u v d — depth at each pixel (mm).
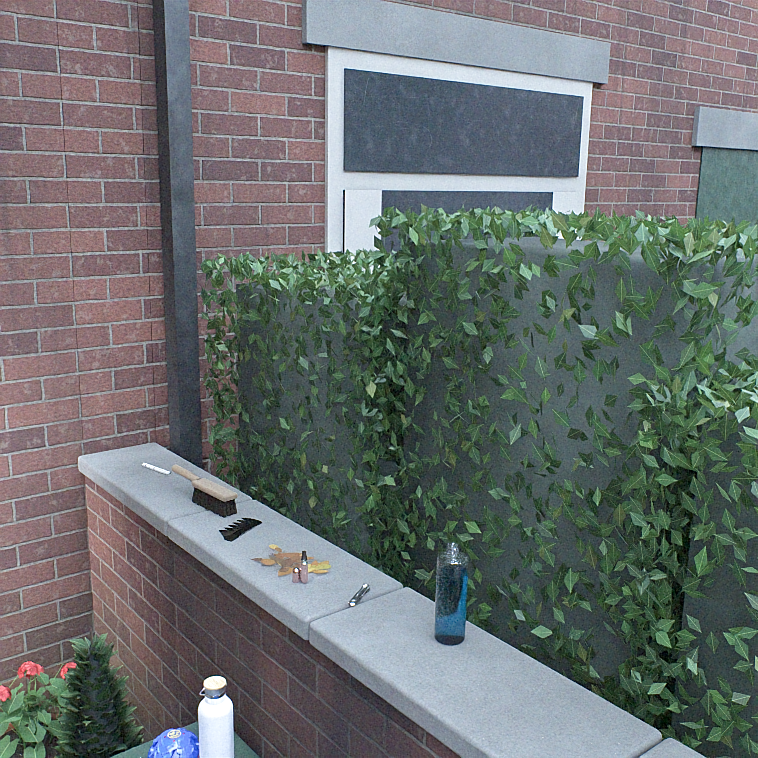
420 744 1531
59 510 2744
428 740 1511
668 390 1397
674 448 1452
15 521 2662
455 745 1413
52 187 2548
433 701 1476
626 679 1521
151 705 2566
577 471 1702
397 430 2049
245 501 2381
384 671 1564
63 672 2503
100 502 2694
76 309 2660
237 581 1961
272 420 2494
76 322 2667
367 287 1977
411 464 2021
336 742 1756
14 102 2440
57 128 2526
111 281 2714
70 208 2592
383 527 2147
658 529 1476
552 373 1721
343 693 1712
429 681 1535
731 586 1413
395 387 2114
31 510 2687
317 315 2244
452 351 1851
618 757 1341
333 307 2085
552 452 1679
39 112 2487
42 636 2786
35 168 2508
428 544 1990
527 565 1749
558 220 1574
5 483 2621
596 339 1558
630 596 1578
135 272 2758
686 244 1402
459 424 1877
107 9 2553
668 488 1559
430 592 2116
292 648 1851
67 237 2602
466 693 1501
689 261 1377
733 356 1619
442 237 2143
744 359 1620
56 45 2482
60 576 2787
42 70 2471
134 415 2847
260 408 2540
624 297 1497
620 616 1601
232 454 2728
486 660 1606
